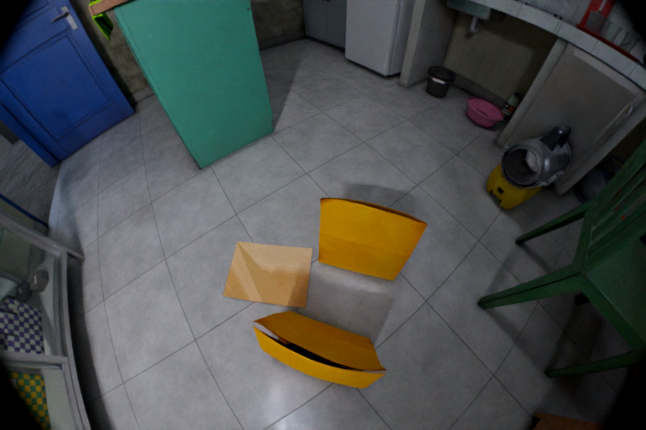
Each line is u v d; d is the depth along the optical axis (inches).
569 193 40.26
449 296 30.12
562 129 25.87
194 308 29.78
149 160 48.63
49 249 25.79
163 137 53.62
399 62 63.74
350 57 71.51
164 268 33.21
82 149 55.28
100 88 50.26
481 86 59.57
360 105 57.37
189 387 23.38
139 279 31.90
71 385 16.60
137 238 36.37
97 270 32.32
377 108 56.57
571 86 27.33
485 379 22.90
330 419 21.87
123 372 23.22
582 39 21.07
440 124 53.04
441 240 35.31
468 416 20.45
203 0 23.78
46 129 43.62
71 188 45.06
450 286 30.95
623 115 21.10
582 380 19.42
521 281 30.21
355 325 28.69
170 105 32.21
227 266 33.66
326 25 78.56
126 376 22.97
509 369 23.06
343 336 24.64
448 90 64.15
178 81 30.38
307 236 36.45
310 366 17.25
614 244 11.20
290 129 51.93
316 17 79.68
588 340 22.64
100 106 53.71
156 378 23.50
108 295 29.85
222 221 38.28
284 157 46.62
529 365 22.79
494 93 57.21
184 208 40.04
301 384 24.45
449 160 45.66
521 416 18.96
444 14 48.31
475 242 34.77
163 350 25.91
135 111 64.80
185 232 37.10
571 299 27.12
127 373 23.24
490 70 54.03
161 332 27.37
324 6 72.36
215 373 24.79
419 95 61.23
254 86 40.19
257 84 40.27
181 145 50.92
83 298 29.02
